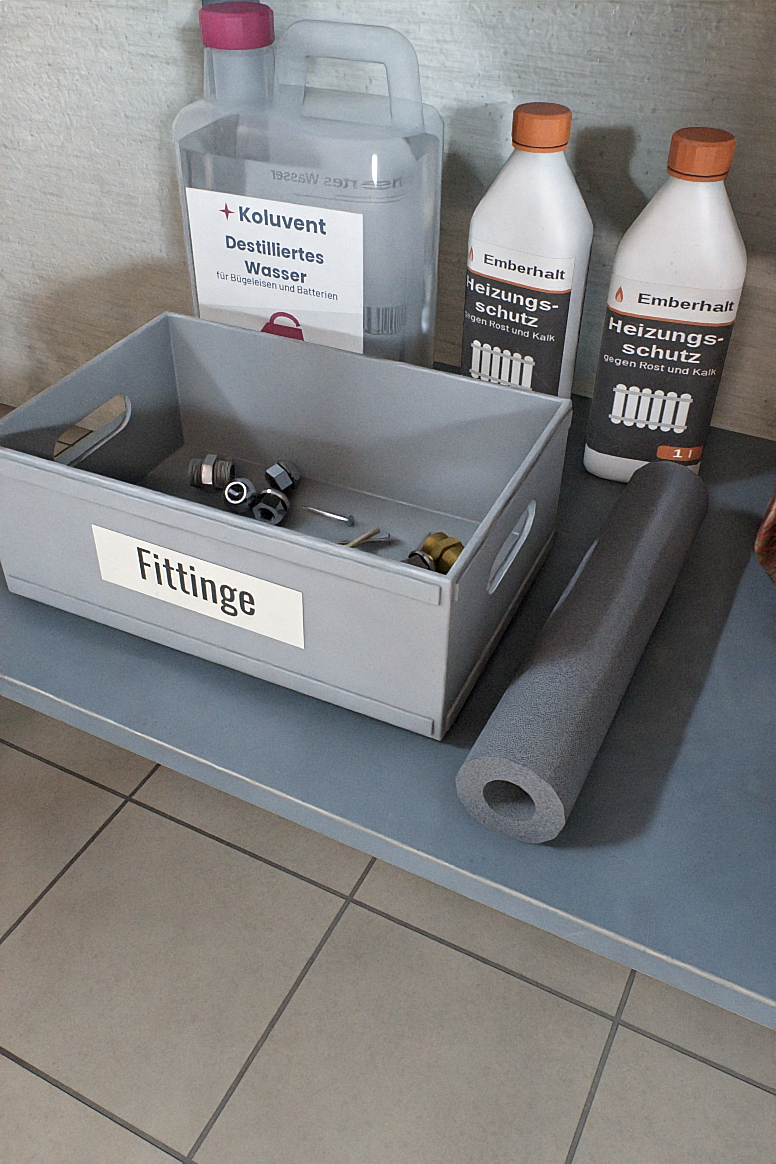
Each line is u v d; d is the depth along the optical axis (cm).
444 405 66.1
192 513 53.2
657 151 77.3
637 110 76.3
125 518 55.8
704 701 58.9
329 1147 60.4
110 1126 61.2
